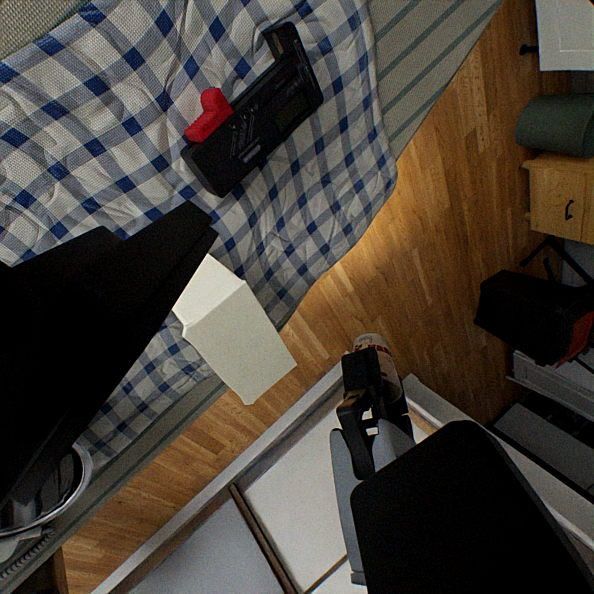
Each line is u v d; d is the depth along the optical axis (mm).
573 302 1838
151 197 280
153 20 229
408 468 72
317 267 384
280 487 1780
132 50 231
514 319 2111
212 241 53
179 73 249
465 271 2074
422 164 1560
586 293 1858
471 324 2390
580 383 2383
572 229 1840
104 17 218
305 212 346
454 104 1483
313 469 1742
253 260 346
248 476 1897
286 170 317
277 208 331
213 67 256
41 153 237
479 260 2084
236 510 1794
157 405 379
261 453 1884
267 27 258
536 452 3095
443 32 320
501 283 2136
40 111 226
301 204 340
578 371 2425
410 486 69
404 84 328
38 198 248
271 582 1525
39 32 210
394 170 366
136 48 231
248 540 1678
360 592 1374
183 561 1793
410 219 1685
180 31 238
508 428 3300
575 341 1935
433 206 1710
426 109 351
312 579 1485
